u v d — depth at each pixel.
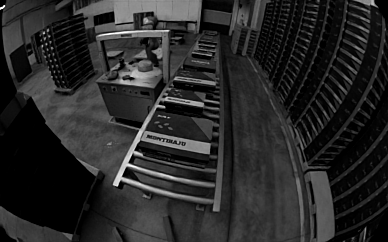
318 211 0.918
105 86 1.519
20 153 0.334
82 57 2.577
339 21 0.683
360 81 0.596
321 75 1.364
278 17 2.611
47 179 0.553
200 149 0.747
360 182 0.544
